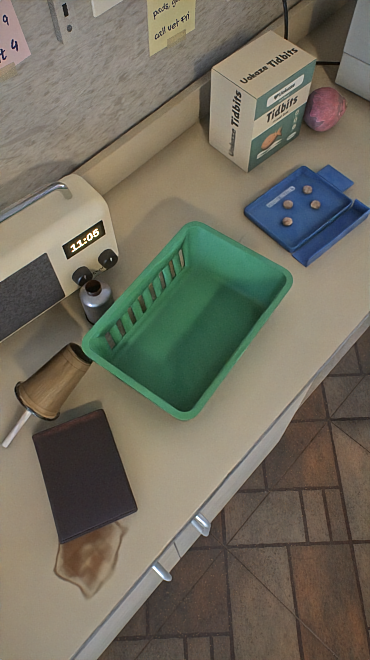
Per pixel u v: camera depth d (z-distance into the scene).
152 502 0.641
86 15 0.667
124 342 0.732
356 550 1.437
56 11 0.616
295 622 1.359
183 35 0.825
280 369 0.722
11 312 0.688
